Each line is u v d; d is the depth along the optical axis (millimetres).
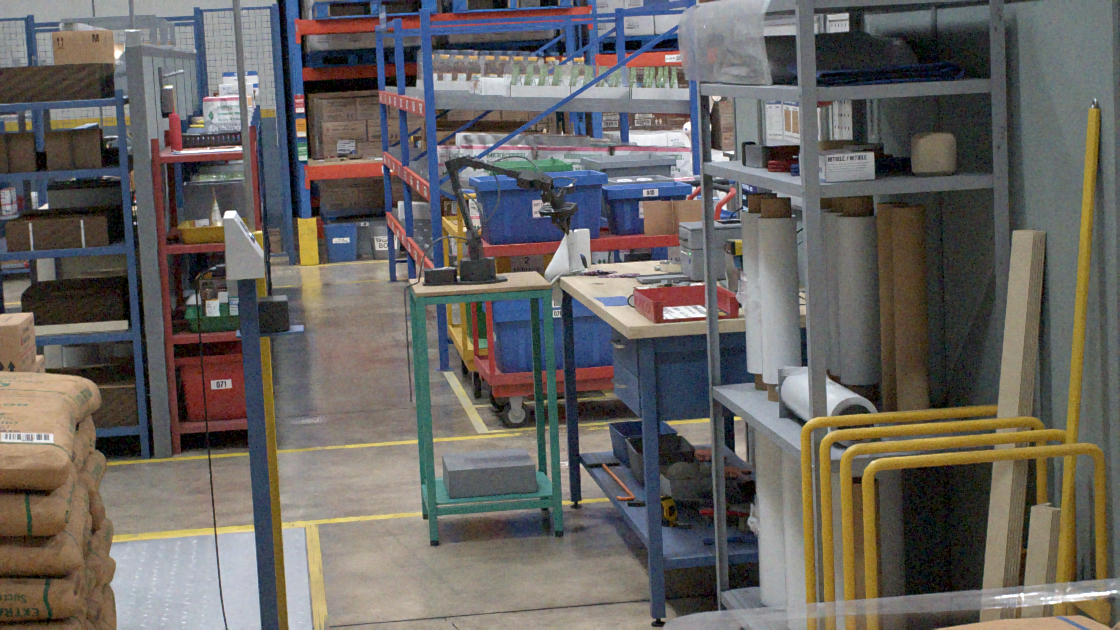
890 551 5343
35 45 17487
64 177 9193
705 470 7119
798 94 4855
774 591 5915
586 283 7277
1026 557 4881
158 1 19993
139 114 9176
